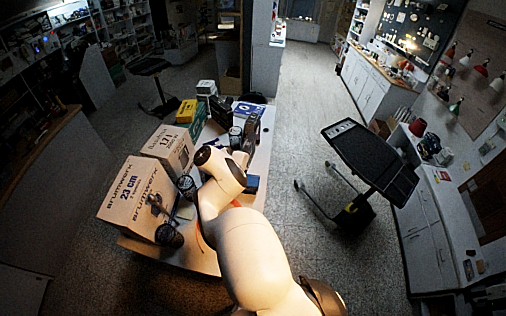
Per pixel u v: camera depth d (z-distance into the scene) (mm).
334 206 1655
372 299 1060
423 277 926
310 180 1845
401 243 1371
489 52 722
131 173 535
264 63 2422
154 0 5103
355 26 3428
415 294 1030
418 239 1123
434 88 1559
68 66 1918
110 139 2010
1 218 402
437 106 1543
